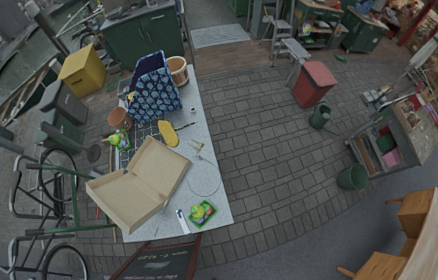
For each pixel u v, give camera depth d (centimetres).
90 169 152.4
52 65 187.0
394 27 306.7
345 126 175.8
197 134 77.6
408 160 77.5
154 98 69.2
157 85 63.4
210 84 203.6
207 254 119.5
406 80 235.7
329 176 148.5
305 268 108.5
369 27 181.9
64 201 109.2
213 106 187.9
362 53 259.1
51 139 111.9
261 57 228.7
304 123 177.1
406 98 86.2
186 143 75.6
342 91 202.0
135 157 68.7
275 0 186.3
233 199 142.4
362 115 183.1
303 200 139.3
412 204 81.9
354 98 196.7
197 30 266.7
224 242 125.1
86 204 133.5
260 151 163.1
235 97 193.8
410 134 75.7
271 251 119.3
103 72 216.2
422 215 63.1
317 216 131.2
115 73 223.6
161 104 74.9
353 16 191.4
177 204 63.1
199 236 119.0
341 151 160.6
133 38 171.3
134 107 67.9
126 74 220.1
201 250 121.1
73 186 62.2
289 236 124.8
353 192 138.3
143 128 79.1
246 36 254.5
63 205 104.1
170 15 162.0
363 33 196.2
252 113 183.3
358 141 141.9
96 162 156.5
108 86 210.7
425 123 80.5
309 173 151.5
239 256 118.5
